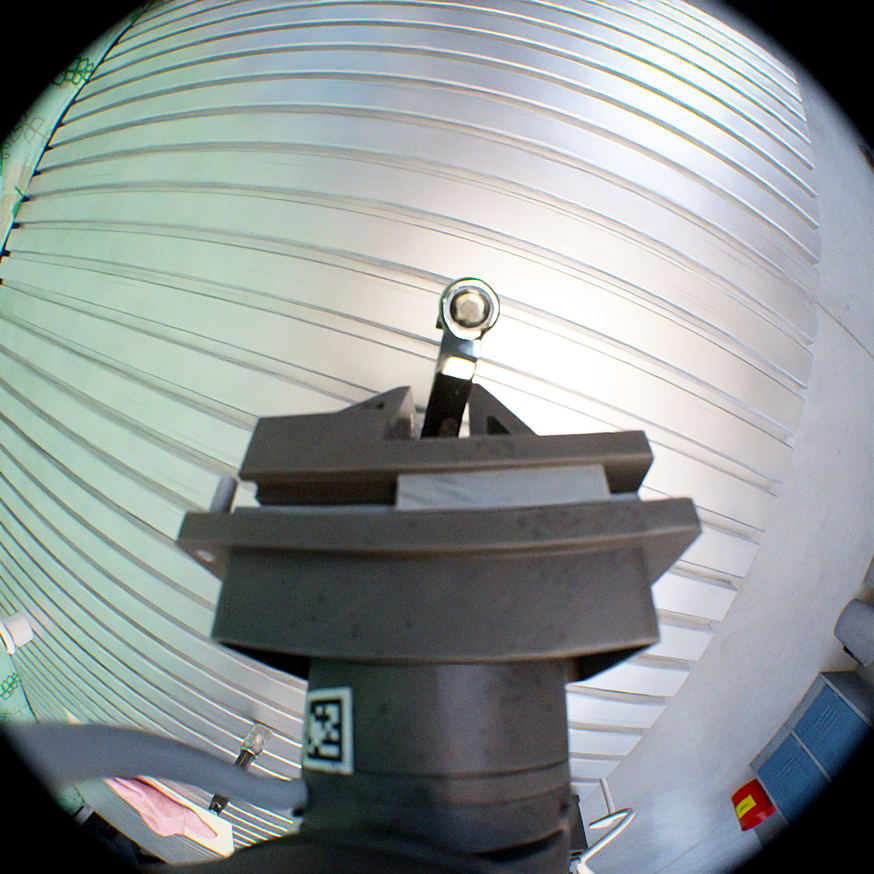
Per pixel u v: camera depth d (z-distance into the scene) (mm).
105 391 228
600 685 225
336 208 204
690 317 199
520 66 183
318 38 186
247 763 208
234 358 230
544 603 61
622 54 172
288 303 224
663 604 215
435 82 190
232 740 258
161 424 227
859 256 802
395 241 204
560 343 204
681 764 1093
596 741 231
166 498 235
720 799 1122
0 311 247
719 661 1027
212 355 219
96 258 218
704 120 174
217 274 213
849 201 767
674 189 186
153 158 206
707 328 201
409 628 60
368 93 192
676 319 207
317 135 198
